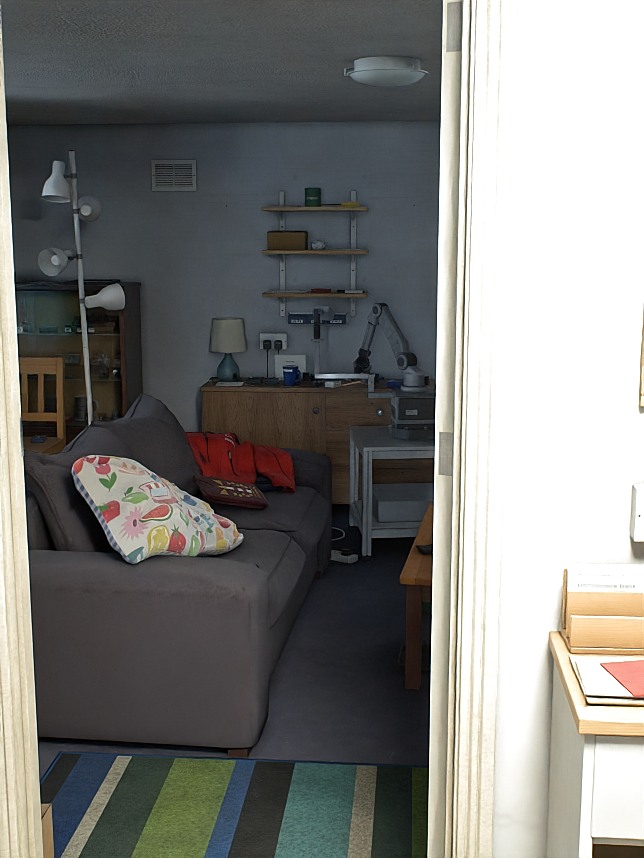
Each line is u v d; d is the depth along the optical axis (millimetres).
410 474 5584
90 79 4078
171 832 2728
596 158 1657
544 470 1749
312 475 4638
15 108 5045
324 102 4822
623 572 1719
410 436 5074
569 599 1700
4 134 1782
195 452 4525
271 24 2991
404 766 3062
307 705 3467
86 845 2670
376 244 5779
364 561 4972
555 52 1635
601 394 1719
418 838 2700
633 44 1624
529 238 1686
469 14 1662
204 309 5918
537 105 1651
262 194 5783
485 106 1649
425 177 5696
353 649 3930
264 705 3221
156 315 5946
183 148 5775
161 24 2989
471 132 1666
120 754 3134
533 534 1769
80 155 5828
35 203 5894
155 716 3115
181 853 2636
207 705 3087
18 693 1916
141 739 3135
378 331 5859
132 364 5775
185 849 2653
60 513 3342
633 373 1709
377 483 5607
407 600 3538
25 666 1917
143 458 4063
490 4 1619
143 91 4432
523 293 1702
